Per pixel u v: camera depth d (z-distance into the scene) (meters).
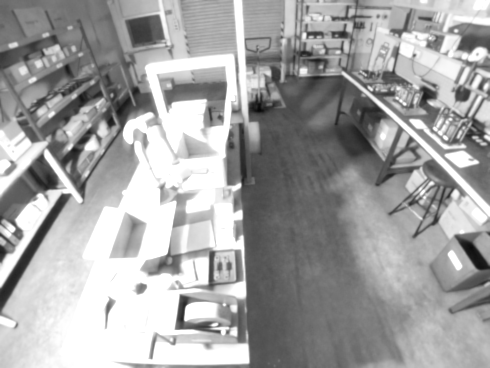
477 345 1.230
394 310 1.481
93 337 0.838
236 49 4.858
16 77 1.840
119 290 0.995
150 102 4.693
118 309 0.928
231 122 2.107
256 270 1.830
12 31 1.782
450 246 1.454
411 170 2.284
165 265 1.084
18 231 1.857
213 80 5.285
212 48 4.834
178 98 4.708
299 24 4.571
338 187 2.455
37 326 1.523
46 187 2.608
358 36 4.668
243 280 1.005
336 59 5.072
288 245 1.980
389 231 1.982
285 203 2.345
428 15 4.321
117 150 3.368
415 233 1.877
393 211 2.072
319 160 2.826
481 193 1.191
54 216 2.422
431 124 1.809
